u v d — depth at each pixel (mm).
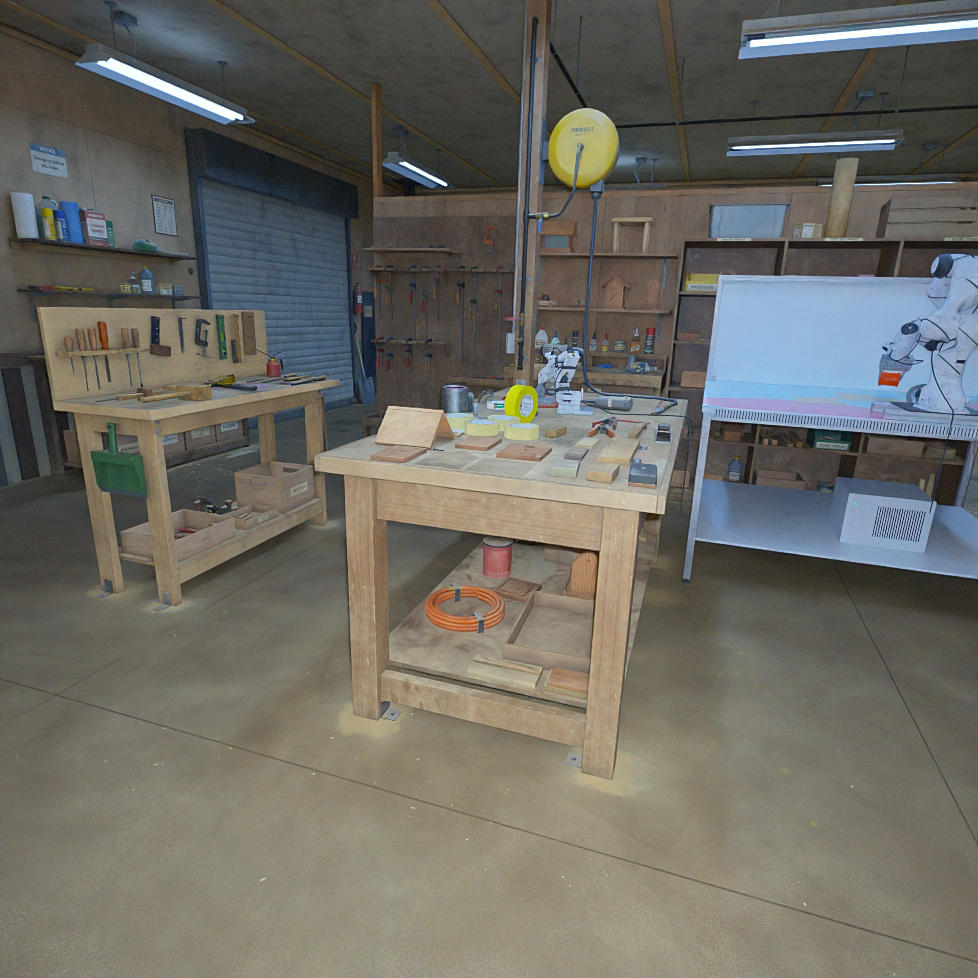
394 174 7885
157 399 2399
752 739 1922
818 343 3717
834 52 3891
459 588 2380
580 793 1682
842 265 4022
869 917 1359
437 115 5422
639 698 2108
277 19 3691
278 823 1553
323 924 1303
